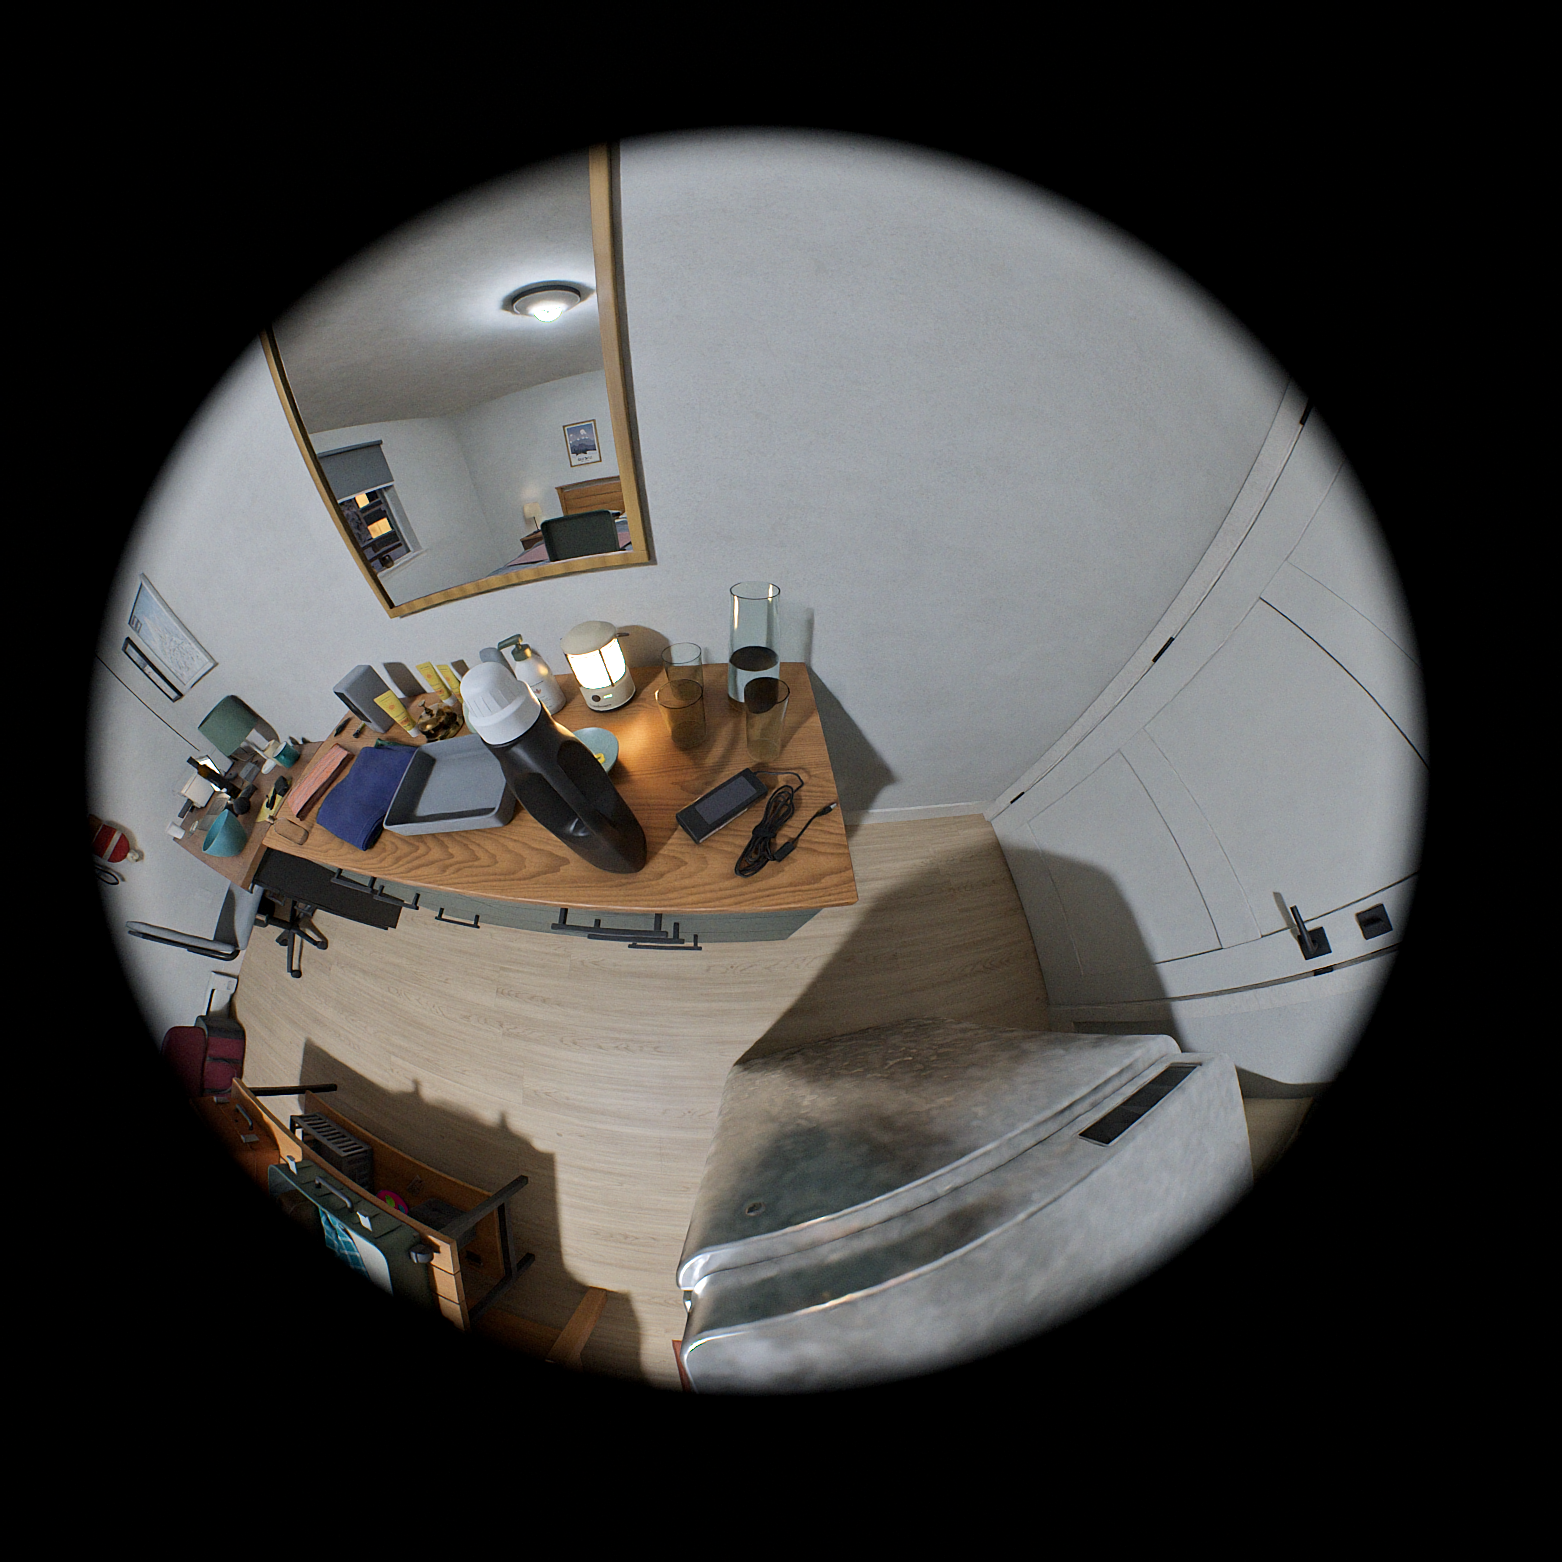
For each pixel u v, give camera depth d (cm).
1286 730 21.9
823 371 24.9
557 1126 59.5
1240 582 25.9
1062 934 86.5
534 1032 80.2
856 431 31.9
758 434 32.7
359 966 77.5
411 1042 65.2
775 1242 11.6
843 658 67.8
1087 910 78.5
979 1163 15.4
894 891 119.4
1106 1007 58.2
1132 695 64.6
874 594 55.1
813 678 72.3
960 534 44.0
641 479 36.8
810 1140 29.3
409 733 51.5
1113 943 65.0
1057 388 19.8
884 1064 50.9
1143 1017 44.5
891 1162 19.8
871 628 61.4
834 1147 26.1
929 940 106.2
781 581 53.0
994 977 94.3
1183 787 49.3
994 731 90.5
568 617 55.0
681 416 29.8
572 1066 74.8
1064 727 89.8
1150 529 33.4
